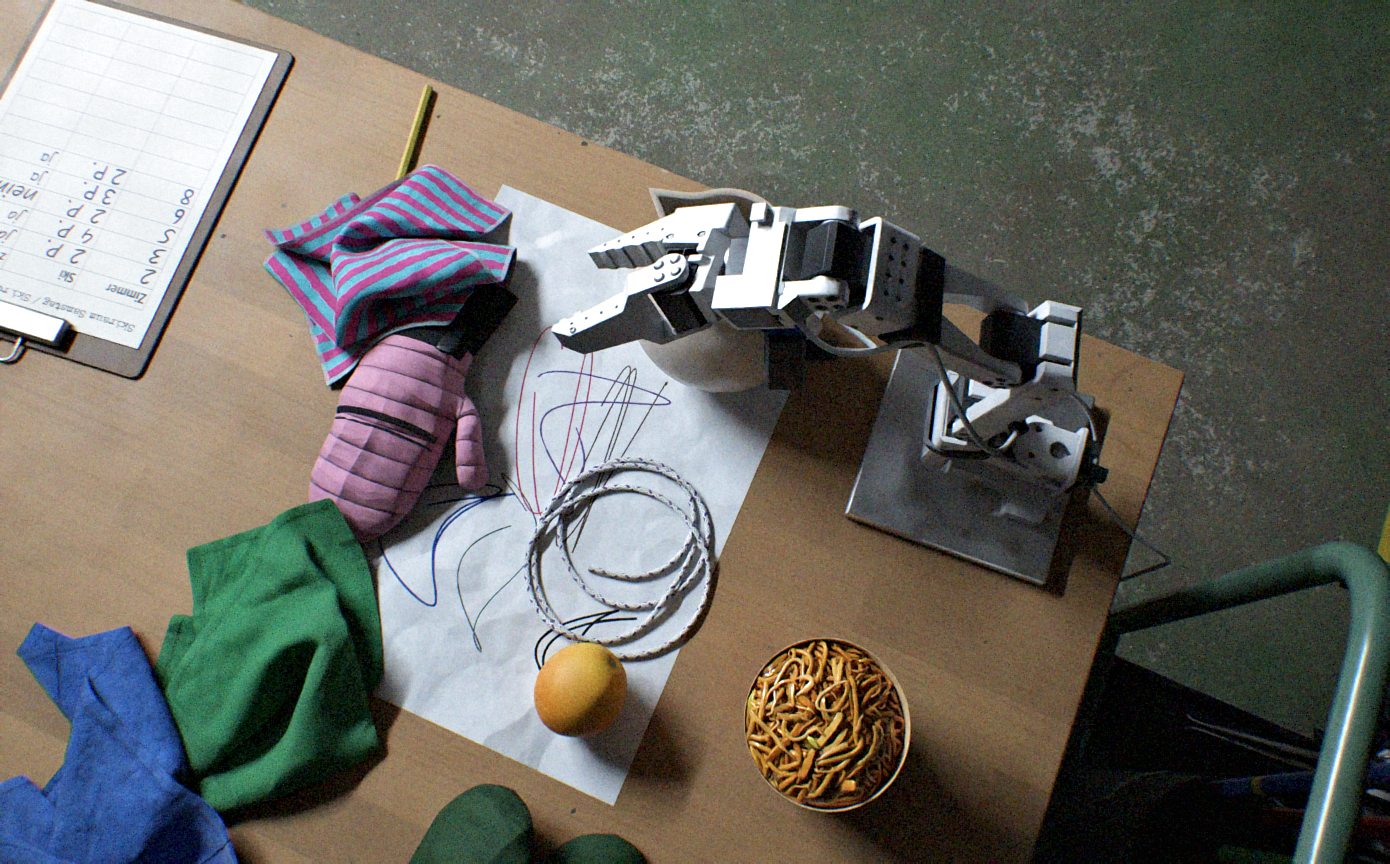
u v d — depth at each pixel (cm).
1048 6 192.2
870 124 185.4
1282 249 179.2
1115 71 188.6
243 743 83.3
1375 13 192.0
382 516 87.1
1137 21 191.4
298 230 96.1
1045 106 186.6
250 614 85.5
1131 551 165.0
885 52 189.4
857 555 88.4
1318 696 159.2
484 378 92.4
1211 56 189.5
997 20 191.4
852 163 183.3
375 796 83.0
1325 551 72.3
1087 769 125.3
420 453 87.0
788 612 87.1
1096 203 181.4
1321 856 60.7
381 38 189.7
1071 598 87.5
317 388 92.2
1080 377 92.8
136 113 99.0
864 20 191.2
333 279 89.0
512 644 86.2
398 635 86.4
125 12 102.0
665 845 82.1
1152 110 186.4
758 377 84.2
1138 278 177.6
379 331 89.0
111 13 102.0
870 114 186.0
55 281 94.3
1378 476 168.5
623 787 83.3
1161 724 144.1
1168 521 166.3
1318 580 74.1
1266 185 182.5
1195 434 170.2
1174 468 168.7
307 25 190.4
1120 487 90.1
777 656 76.9
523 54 189.0
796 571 88.0
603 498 89.6
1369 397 172.1
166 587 87.4
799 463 90.5
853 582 87.8
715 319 62.3
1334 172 183.2
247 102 99.4
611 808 82.8
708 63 188.6
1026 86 187.6
